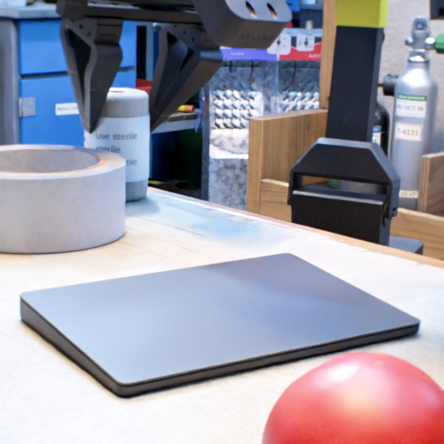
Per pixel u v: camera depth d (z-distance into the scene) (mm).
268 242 661
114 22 679
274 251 641
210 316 496
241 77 3769
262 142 2136
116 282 532
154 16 694
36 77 3411
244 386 441
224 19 613
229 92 3726
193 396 430
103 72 690
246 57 3520
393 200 988
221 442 391
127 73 3657
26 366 455
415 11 2151
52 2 676
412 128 1987
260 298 522
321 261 623
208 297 519
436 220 1875
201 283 537
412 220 1910
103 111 733
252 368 459
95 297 511
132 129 738
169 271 552
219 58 733
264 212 2160
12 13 3278
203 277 546
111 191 640
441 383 450
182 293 522
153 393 432
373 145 990
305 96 3809
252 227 695
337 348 480
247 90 3732
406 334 502
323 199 1001
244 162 3529
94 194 628
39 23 3357
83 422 404
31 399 423
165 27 755
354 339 484
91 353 449
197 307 506
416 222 1905
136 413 413
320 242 664
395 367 319
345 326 494
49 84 3431
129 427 401
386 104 2238
